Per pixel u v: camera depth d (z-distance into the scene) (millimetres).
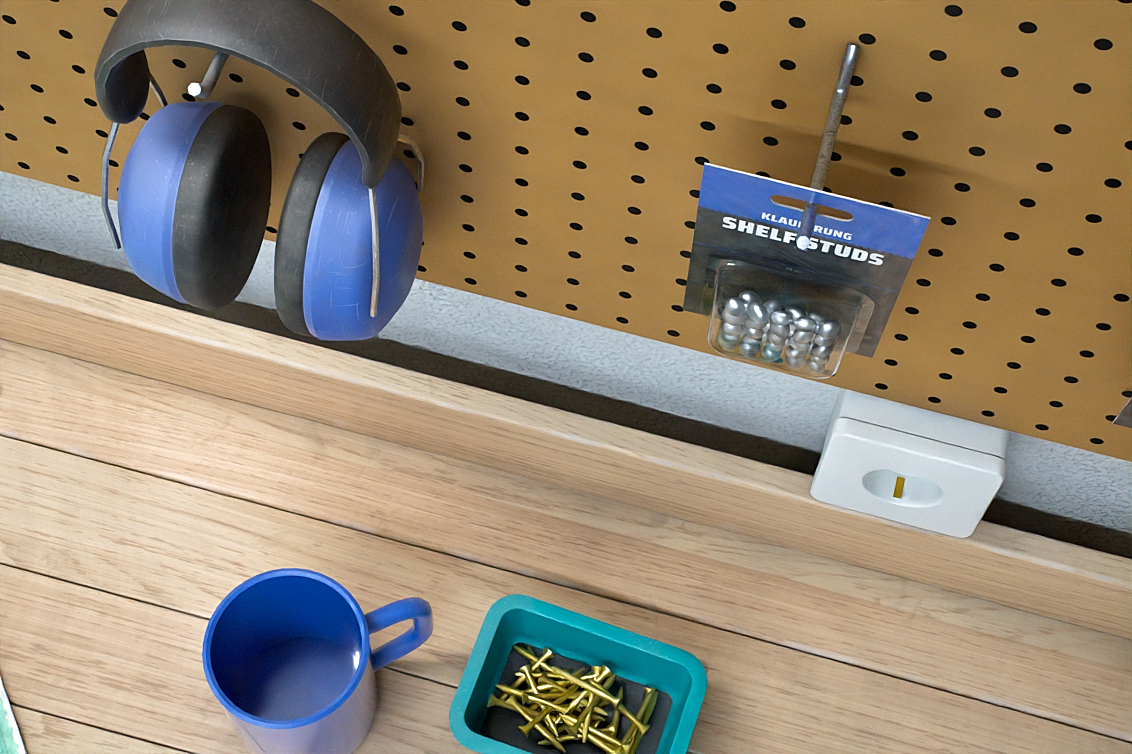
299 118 825
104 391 1073
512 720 990
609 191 808
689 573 1034
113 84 726
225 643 942
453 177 833
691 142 758
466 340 1029
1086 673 1016
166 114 780
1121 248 743
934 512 949
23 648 1007
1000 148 707
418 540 1039
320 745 936
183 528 1038
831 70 693
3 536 1034
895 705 1005
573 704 981
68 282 1024
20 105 883
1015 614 1029
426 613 946
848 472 935
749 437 1039
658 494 1024
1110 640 1024
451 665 1008
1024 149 704
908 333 845
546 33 720
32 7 806
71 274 1093
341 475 1054
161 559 1030
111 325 1024
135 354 1051
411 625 1017
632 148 774
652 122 753
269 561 1031
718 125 743
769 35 685
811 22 672
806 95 710
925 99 693
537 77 748
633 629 1019
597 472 1021
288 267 767
